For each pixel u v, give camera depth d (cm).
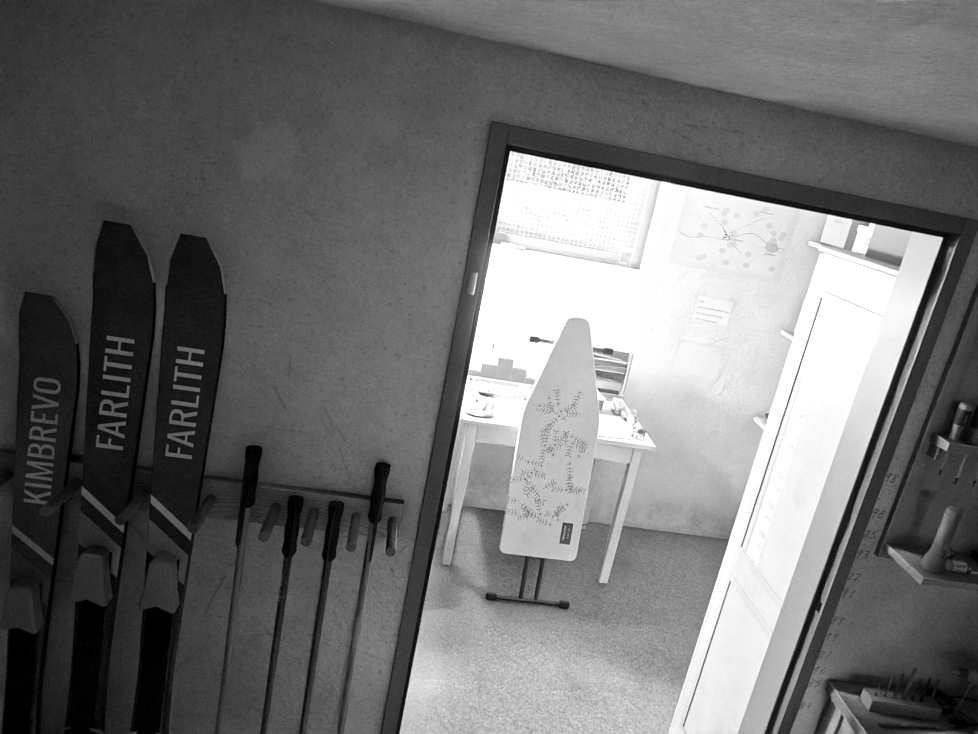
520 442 342.9
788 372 237.4
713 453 440.4
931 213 162.1
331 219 151.5
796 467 224.8
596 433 347.3
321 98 144.4
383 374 162.5
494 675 304.3
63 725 181.8
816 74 106.3
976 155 160.1
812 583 194.8
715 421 434.2
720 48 100.9
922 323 171.6
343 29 141.2
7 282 149.3
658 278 404.8
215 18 138.6
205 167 146.3
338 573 176.2
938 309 169.1
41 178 144.1
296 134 146.0
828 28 76.1
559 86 147.9
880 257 212.4
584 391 344.7
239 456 165.1
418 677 294.9
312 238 152.3
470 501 434.9
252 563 173.3
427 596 345.9
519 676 306.6
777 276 410.8
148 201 147.2
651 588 389.4
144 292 151.3
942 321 170.1
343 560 175.3
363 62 143.2
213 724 185.8
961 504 184.8
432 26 140.7
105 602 158.1
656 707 304.9
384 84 144.8
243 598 175.9
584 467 348.0
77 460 160.6
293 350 159.0
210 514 166.0
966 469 181.8
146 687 166.4
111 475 158.0
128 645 176.8
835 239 388.5
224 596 175.2
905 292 176.6
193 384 156.8
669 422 431.6
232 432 163.2
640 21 93.1
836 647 196.9
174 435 158.2
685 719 269.4
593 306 406.2
